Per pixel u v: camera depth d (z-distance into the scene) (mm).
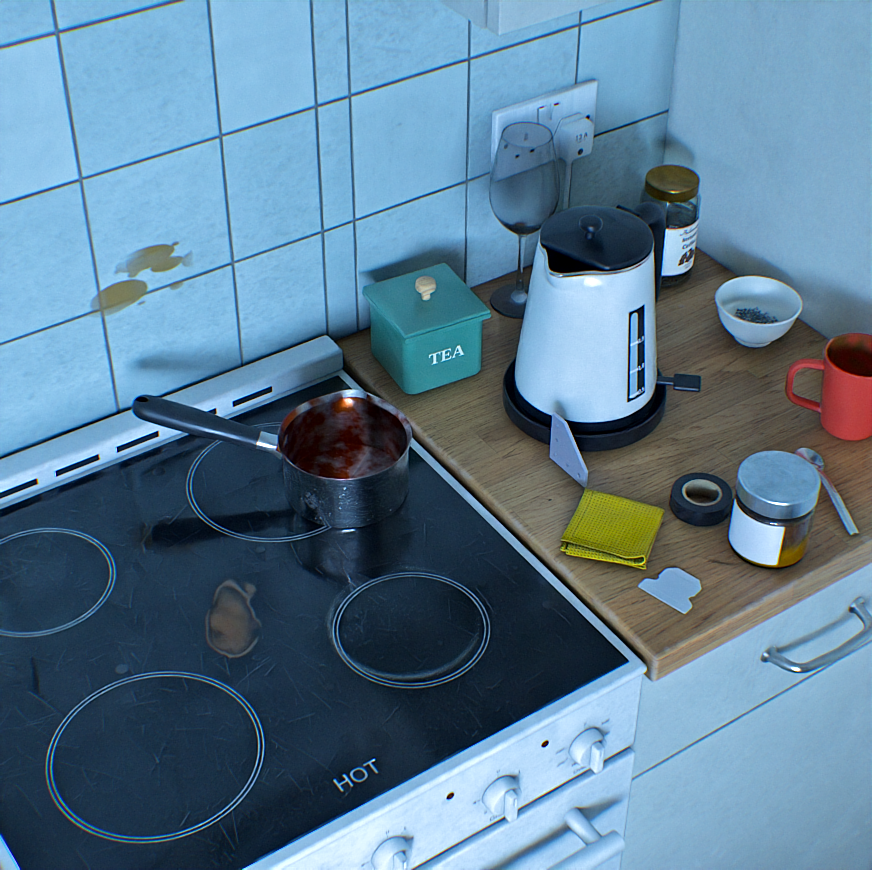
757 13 1801
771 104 1836
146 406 1637
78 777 1402
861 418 1723
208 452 1734
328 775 1406
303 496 1634
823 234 1843
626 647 1527
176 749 1426
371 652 1516
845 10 1689
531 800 1530
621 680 1497
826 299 1879
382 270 1860
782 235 1903
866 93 1707
